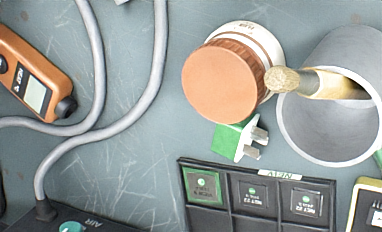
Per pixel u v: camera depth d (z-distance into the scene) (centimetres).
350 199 35.1
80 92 40.4
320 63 26.0
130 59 37.8
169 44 36.3
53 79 38.8
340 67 25.3
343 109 32.3
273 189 36.5
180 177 38.4
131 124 38.8
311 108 30.5
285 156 35.8
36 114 40.0
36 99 39.2
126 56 37.9
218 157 37.6
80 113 41.0
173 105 37.6
